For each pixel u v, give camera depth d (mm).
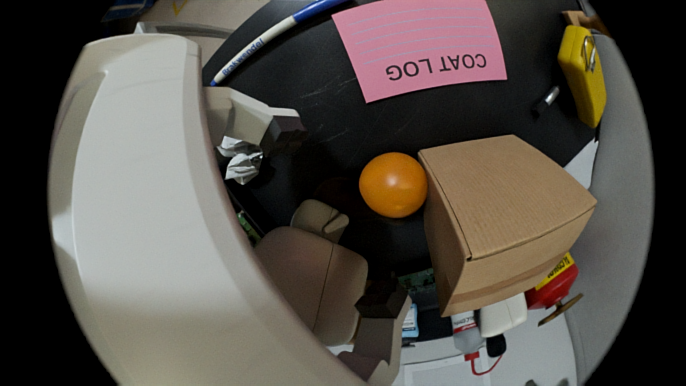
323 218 154
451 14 65
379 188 106
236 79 110
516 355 139
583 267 96
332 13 79
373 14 76
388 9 72
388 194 104
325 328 73
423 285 237
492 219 58
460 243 59
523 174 67
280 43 94
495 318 152
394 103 117
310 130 136
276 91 118
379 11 74
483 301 82
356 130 133
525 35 51
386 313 55
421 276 227
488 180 76
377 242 207
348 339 76
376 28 83
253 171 144
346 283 101
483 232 56
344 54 99
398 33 83
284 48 96
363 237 204
